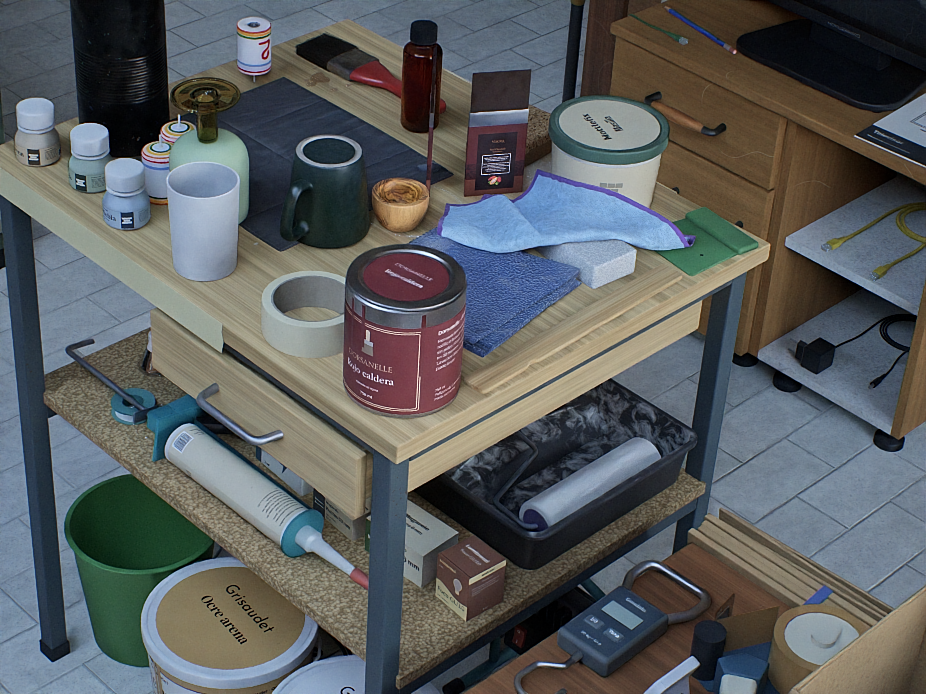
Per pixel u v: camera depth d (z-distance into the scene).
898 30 2.836
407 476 1.828
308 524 2.096
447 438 1.846
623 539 2.176
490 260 2.006
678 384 3.141
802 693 1.659
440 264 1.793
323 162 1.986
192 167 1.958
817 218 3.039
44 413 2.342
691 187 3.043
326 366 1.858
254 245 2.024
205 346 1.957
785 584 2.014
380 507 1.839
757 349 3.100
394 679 1.976
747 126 2.911
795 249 2.988
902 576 2.792
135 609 2.483
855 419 3.091
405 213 2.034
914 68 2.921
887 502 2.926
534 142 2.178
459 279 1.771
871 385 3.024
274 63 2.355
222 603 2.395
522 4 4.252
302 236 2.011
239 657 2.322
